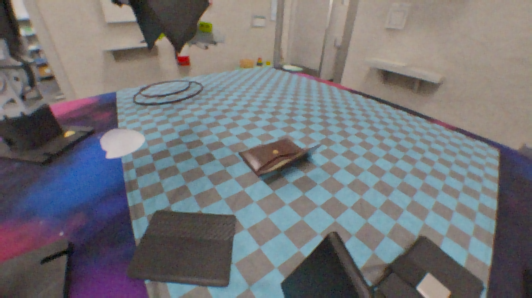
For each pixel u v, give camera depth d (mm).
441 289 131
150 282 152
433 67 634
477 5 474
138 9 166
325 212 225
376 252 180
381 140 377
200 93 587
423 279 139
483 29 483
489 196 243
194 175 274
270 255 180
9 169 263
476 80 541
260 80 735
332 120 446
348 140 370
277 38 899
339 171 290
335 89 681
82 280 146
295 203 237
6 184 235
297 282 135
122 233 190
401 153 338
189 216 210
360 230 203
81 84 1656
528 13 394
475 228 198
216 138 361
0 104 247
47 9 1241
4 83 236
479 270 157
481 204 230
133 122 414
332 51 3642
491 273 154
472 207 226
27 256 147
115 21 1505
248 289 153
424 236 177
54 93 3383
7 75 239
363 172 289
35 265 142
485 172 293
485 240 184
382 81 817
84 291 139
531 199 237
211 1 1943
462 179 277
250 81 718
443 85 627
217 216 212
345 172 288
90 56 1593
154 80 2082
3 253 154
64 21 1347
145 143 341
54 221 193
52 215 199
